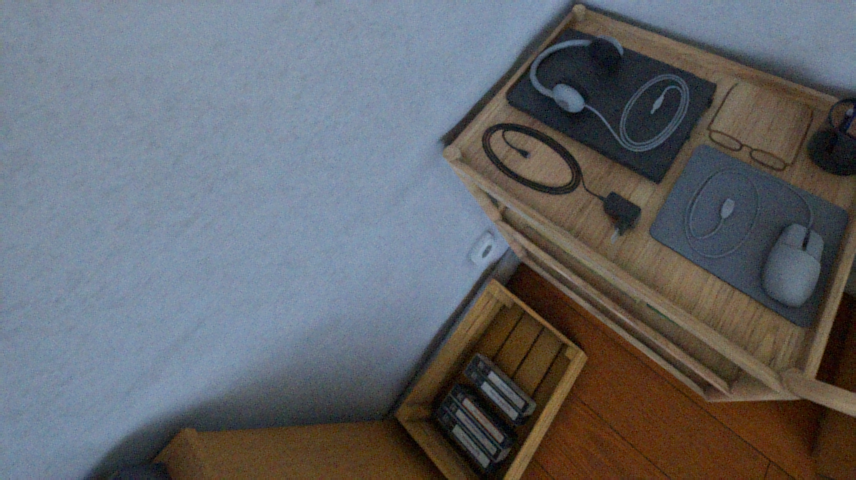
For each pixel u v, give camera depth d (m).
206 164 0.468
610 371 1.159
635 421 1.086
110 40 0.362
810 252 0.556
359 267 0.752
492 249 1.139
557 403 1.046
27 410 0.424
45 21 0.327
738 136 0.712
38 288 0.391
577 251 0.632
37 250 0.379
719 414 1.067
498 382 1.089
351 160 0.636
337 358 0.809
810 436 1.015
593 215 0.671
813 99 0.719
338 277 0.718
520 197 0.711
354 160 0.641
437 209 0.880
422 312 1.009
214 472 0.535
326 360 0.784
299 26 0.489
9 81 0.324
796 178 0.653
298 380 0.742
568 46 0.853
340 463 0.751
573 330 1.235
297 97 0.523
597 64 0.827
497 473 1.060
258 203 0.539
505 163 0.756
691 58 0.827
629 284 0.582
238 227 0.530
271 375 0.683
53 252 0.389
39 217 0.371
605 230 0.654
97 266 0.422
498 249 1.226
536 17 0.889
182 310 0.514
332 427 0.833
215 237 0.511
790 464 0.992
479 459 1.001
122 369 0.484
